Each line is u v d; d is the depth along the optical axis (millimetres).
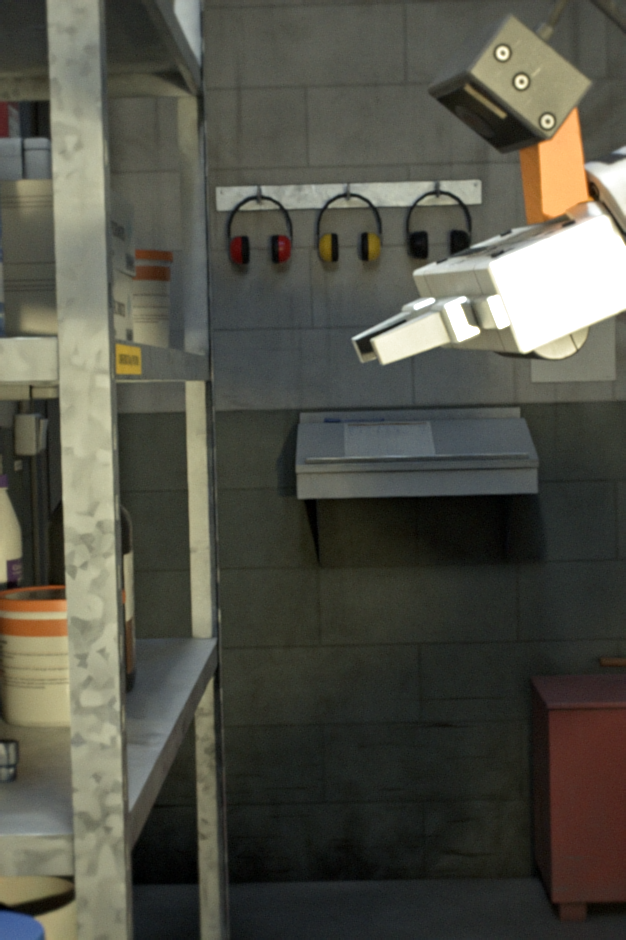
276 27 4552
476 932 4194
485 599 4610
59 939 1705
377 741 4632
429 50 4548
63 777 1484
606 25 4537
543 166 780
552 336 736
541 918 4289
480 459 4185
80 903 1296
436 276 809
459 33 4545
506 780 4631
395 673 4623
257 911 4405
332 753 4635
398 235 4571
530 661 4615
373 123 4559
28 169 2439
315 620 4620
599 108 4547
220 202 4569
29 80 2259
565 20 4538
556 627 4610
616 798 4225
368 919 4316
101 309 1275
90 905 1295
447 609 4613
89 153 1271
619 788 4224
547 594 4607
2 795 1424
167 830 4652
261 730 4636
